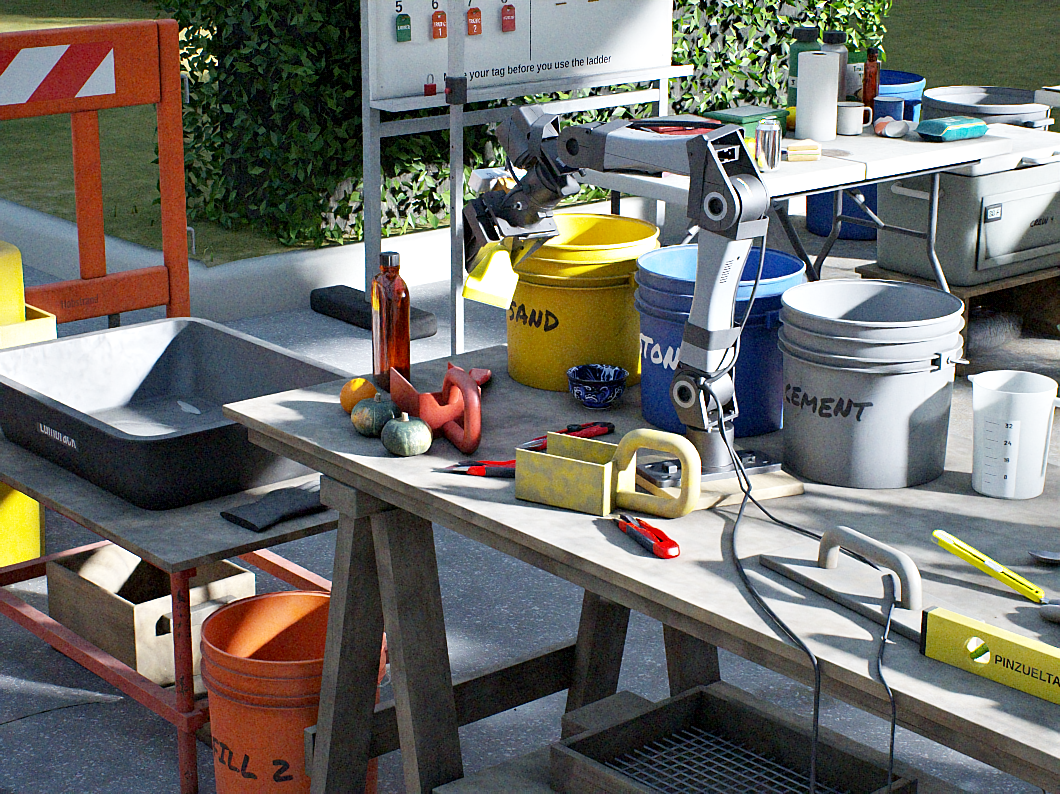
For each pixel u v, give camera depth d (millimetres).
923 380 2823
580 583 2662
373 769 3533
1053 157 6205
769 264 3195
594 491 2744
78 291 6169
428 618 3098
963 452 3013
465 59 6730
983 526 2724
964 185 6110
